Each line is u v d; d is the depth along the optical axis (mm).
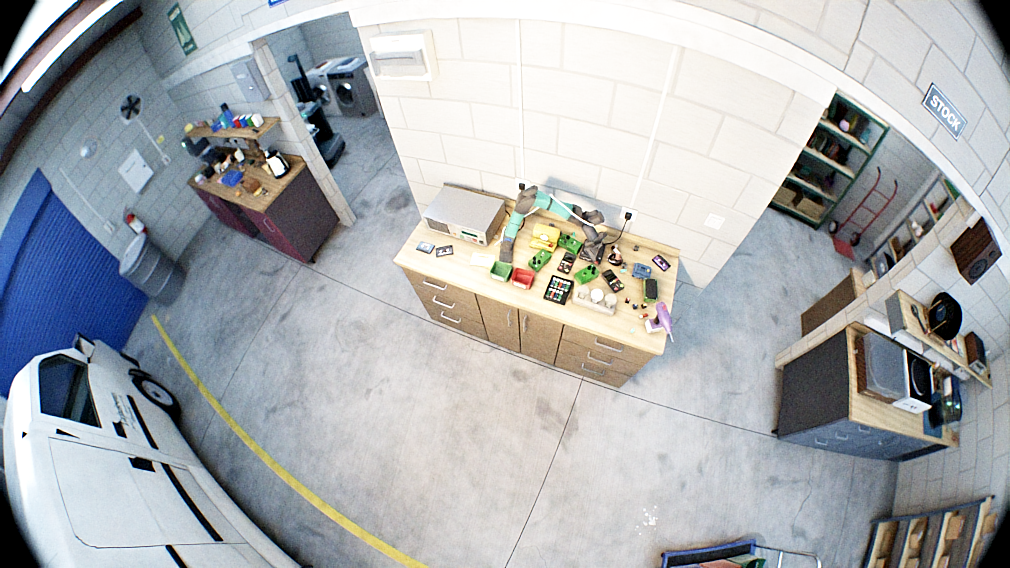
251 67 1552
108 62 1130
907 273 890
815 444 1612
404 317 2627
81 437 565
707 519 1654
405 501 1882
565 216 1466
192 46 1491
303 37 3879
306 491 1879
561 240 1776
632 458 1966
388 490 1921
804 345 1839
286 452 2033
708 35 760
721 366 2240
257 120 1931
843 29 456
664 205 1499
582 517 1786
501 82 1297
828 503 1451
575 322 1561
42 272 1021
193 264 3161
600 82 1127
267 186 2339
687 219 1499
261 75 1663
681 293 1989
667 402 2147
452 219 1768
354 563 1610
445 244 1849
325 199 2856
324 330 2593
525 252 1790
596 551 1648
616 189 1554
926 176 1578
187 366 2404
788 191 2813
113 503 494
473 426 2158
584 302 1578
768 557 1369
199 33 1361
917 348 1050
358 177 3632
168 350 2502
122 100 1588
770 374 2147
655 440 2014
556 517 1800
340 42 3876
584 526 1751
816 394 1536
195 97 2157
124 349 2475
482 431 2137
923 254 764
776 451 1814
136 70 1605
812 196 2876
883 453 1274
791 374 1926
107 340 2200
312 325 2623
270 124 1985
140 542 471
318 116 3447
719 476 1807
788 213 3053
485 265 1751
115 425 943
